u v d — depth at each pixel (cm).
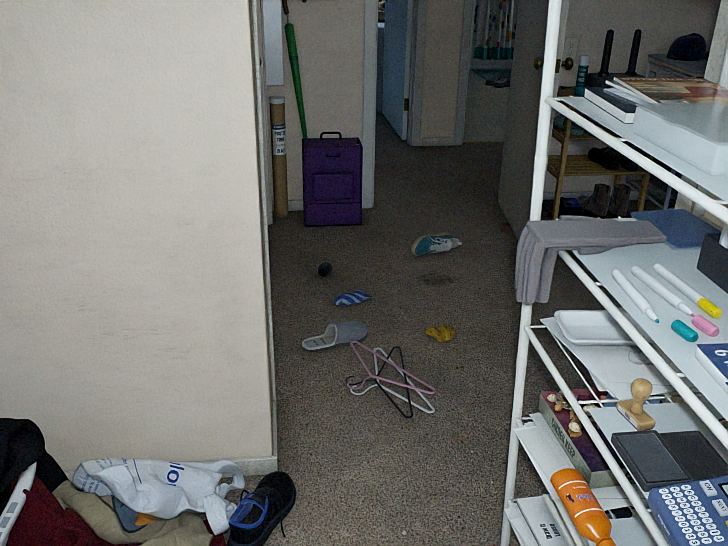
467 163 473.1
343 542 184.0
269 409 197.4
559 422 139.5
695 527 87.9
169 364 186.7
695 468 102.2
